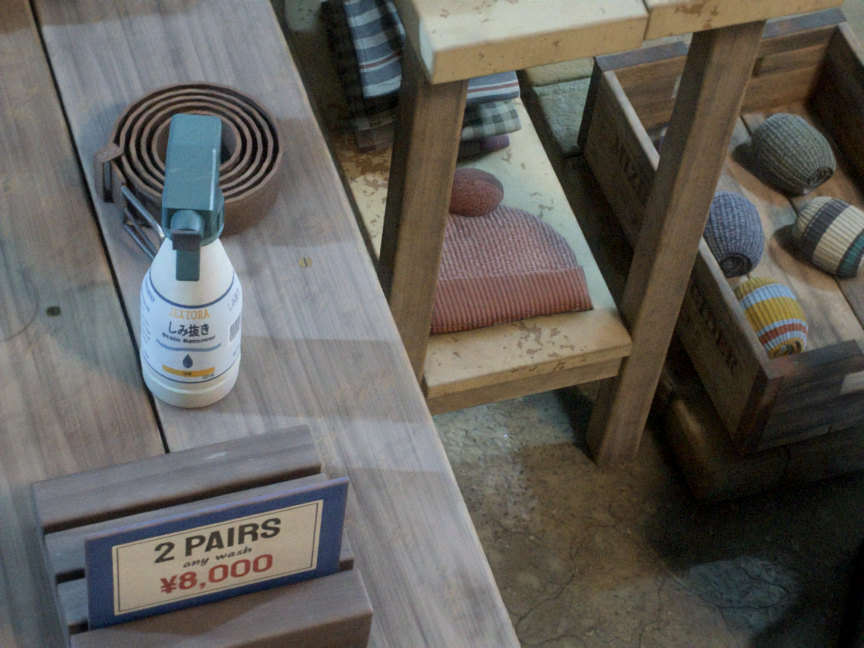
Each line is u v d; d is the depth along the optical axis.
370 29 2.024
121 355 1.255
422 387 1.909
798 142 2.212
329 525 1.100
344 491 1.079
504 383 1.954
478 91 1.980
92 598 1.084
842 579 2.065
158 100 1.329
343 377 1.260
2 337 1.254
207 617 1.115
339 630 1.130
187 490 1.158
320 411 1.245
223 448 1.176
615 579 2.041
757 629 2.024
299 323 1.280
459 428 2.125
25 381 1.238
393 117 2.012
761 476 2.088
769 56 2.245
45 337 1.257
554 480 2.100
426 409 1.253
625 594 2.033
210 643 1.106
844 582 2.063
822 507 2.111
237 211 1.293
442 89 1.598
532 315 1.937
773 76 2.275
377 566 1.189
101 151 1.297
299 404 1.246
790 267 2.193
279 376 1.257
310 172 1.349
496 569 2.036
